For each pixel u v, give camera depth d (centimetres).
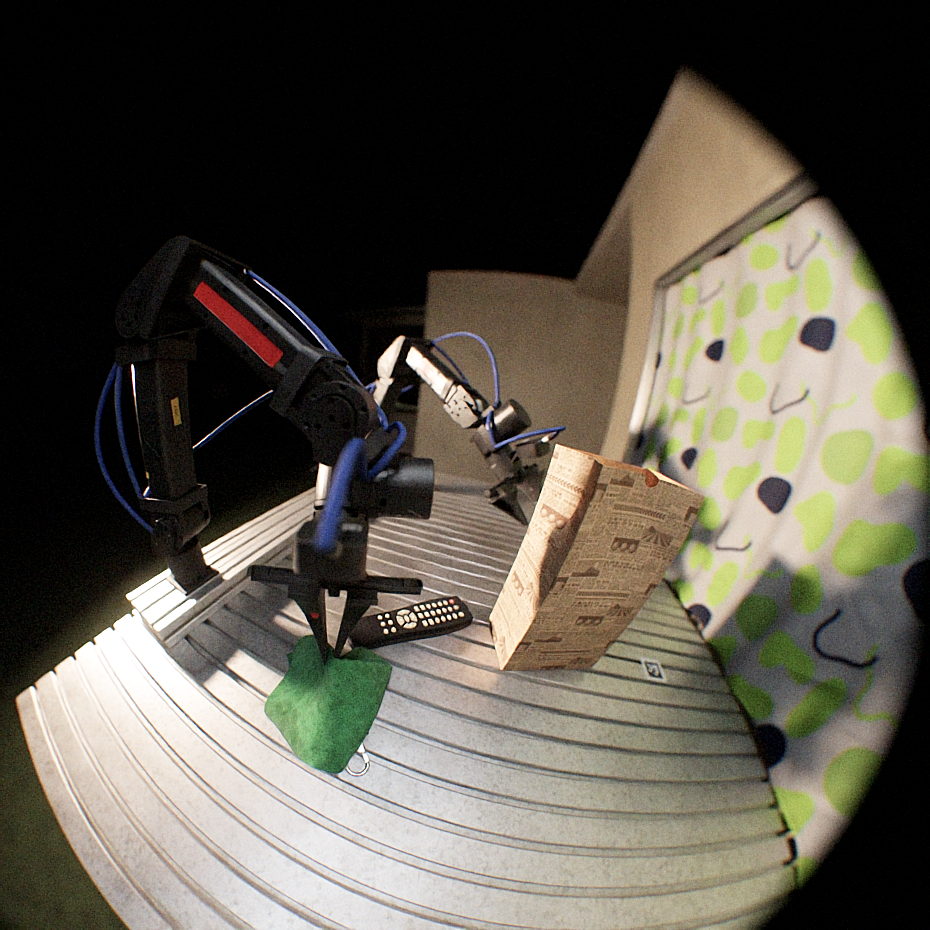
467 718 24.9
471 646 33.5
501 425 41.3
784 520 14.2
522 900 7.0
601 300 152.9
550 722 22.3
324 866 10.9
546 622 24.8
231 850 10.6
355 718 20.6
